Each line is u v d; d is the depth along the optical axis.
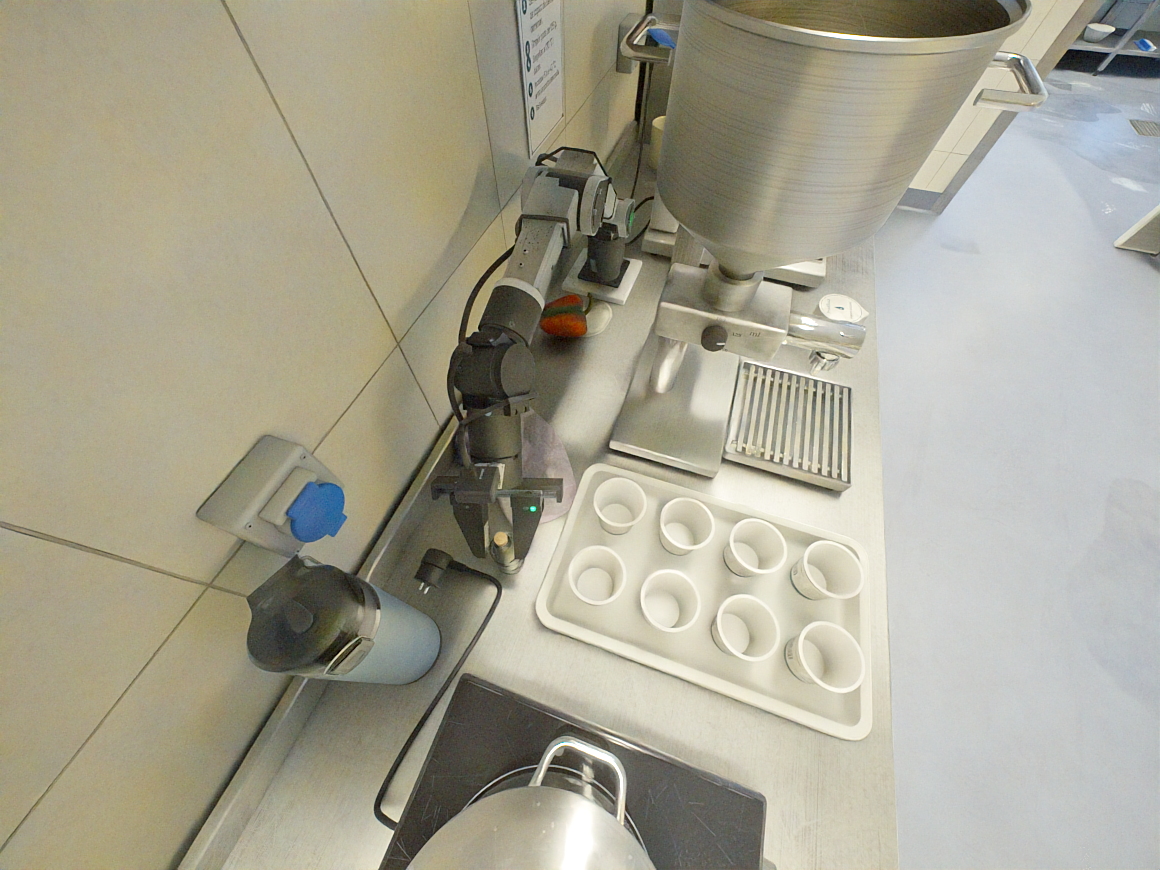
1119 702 1.276
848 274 0.902
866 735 0.455
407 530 0.577
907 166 0.314
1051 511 1.593
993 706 1.267
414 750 0.469
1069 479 1.664
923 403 1.852
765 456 0.633
